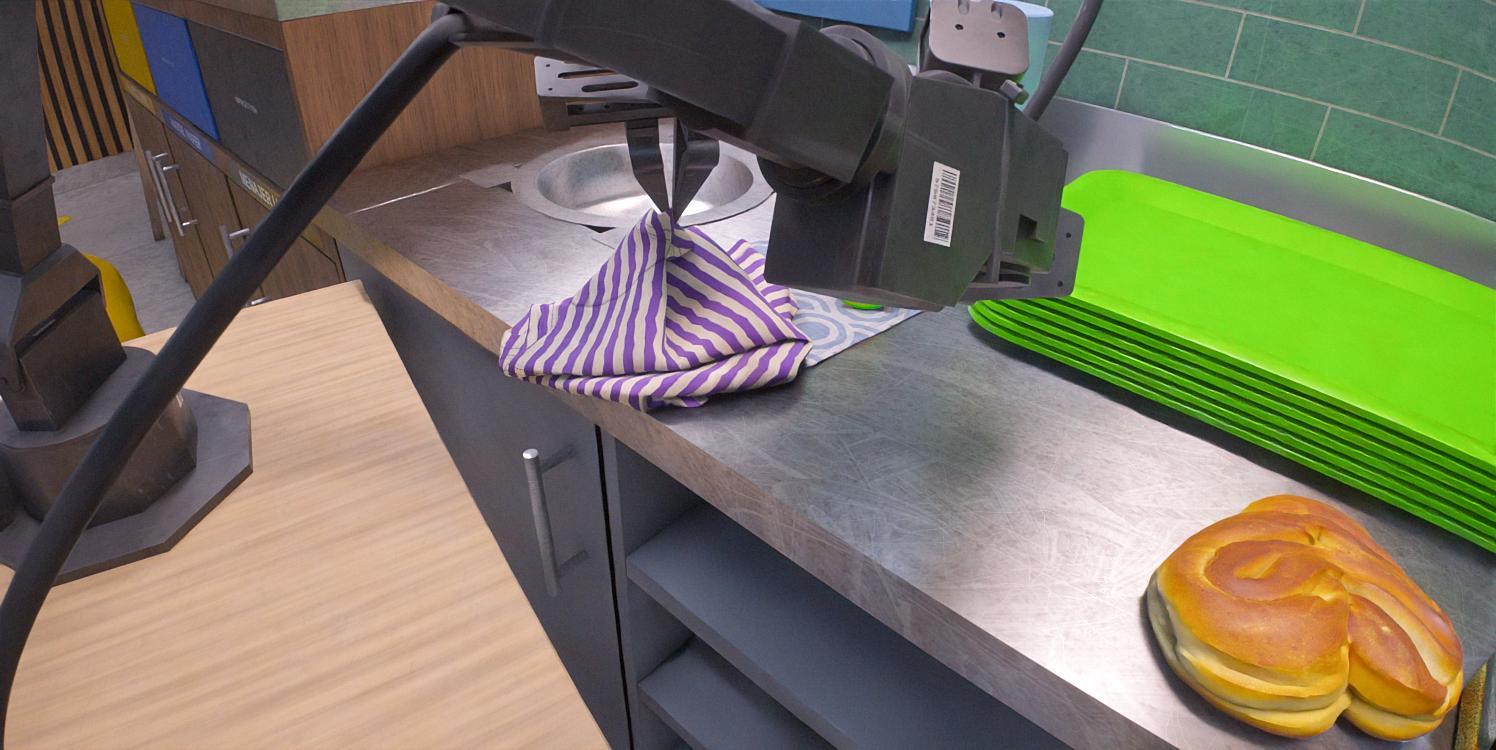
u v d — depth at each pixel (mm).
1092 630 332
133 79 1578
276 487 514
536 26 117
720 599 584
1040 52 678
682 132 470
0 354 389
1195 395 444
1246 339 465
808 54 149
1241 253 584
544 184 838
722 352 484
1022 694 332
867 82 163
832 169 169
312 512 495
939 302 204
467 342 669
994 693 344
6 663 113
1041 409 477
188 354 128
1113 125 764
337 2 739
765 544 634
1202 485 416
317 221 787
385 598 438
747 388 473
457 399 747
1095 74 763
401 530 486
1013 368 517
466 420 754
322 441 559
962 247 208
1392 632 269
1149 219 637
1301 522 327
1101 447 445
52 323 433
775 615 572
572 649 815
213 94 1031
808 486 411
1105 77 757
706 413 464
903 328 559
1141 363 460
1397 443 369
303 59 737
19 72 350
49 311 419
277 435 562
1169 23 693
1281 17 622
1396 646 265
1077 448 444
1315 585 295
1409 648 263
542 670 403
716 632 559
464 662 404
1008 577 359
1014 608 343
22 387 407
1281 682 271
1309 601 282
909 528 386
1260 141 678
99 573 435
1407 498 376
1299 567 299
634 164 433
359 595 439
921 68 336
